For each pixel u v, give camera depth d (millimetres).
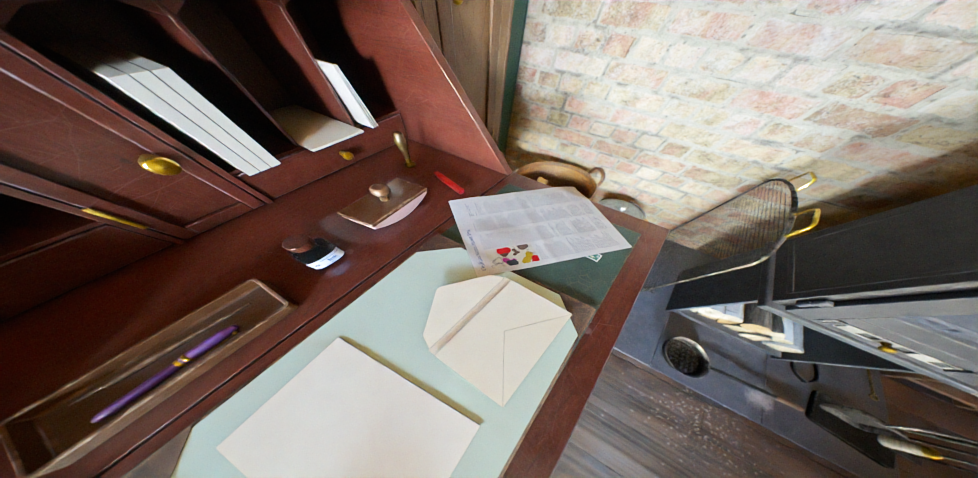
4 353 236
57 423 202
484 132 395
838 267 567
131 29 276
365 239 342
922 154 595
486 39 498
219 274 299
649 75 735
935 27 456
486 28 480
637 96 796
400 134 383
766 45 574
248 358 242
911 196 666
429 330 258
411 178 434
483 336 258
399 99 425
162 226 298
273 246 329
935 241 456
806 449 756
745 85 651
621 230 373
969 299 391
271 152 348
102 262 281
